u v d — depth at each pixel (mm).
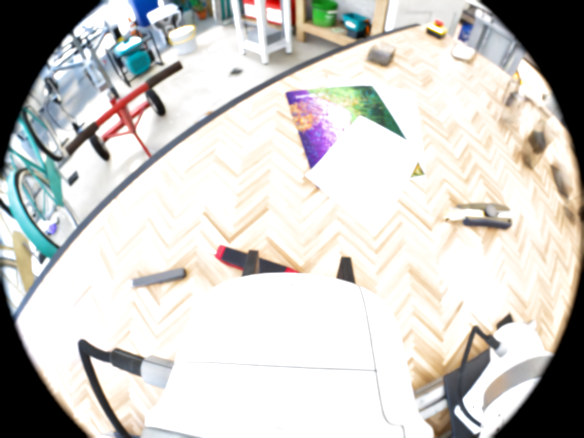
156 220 414
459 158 453
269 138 477
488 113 525
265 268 337
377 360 56
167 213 419
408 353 315
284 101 522
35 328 319
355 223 401
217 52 2011
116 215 422
